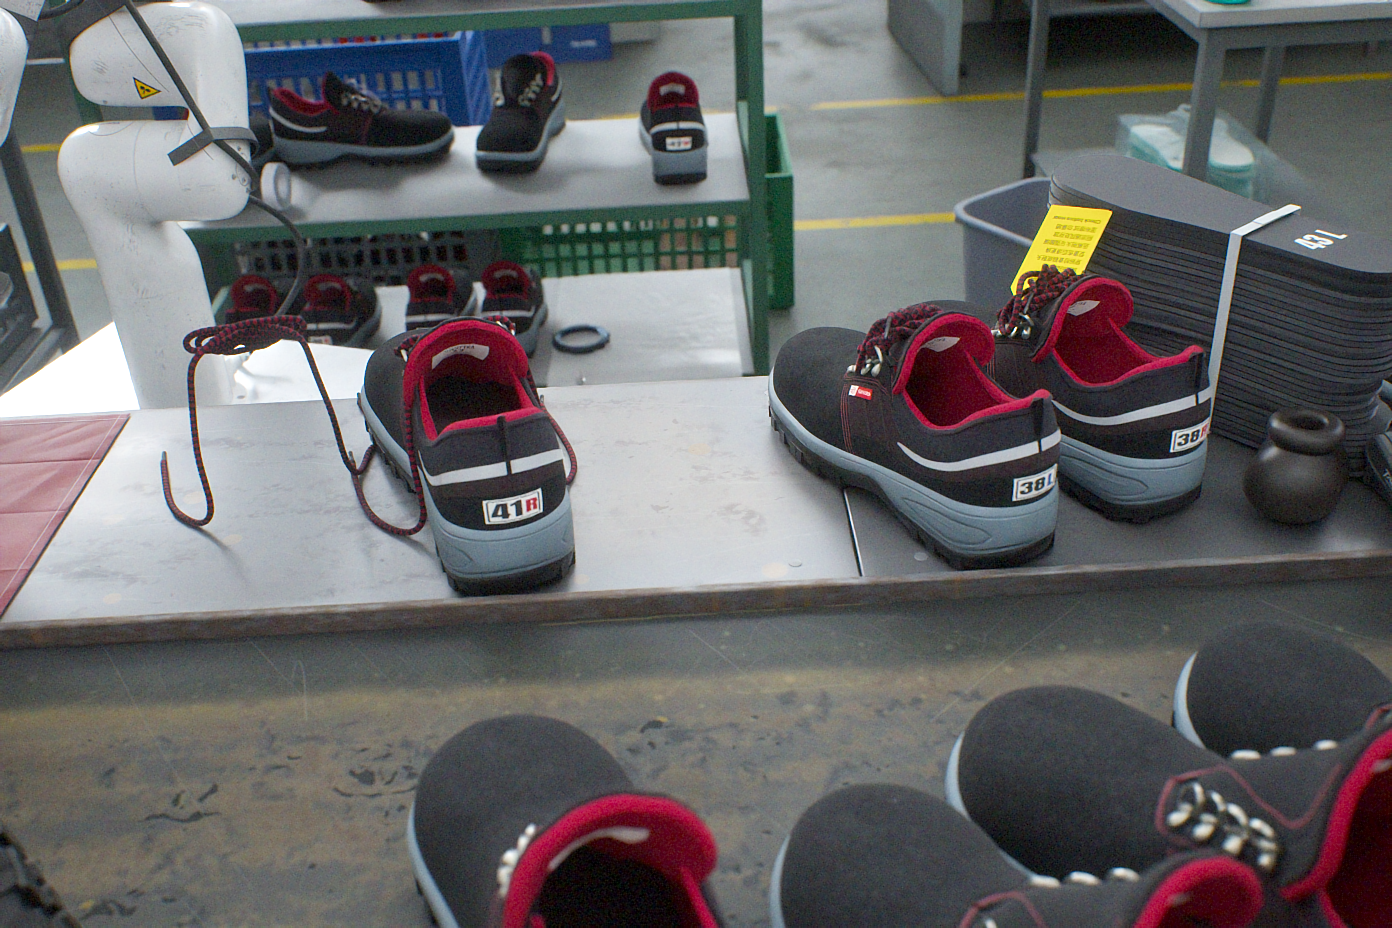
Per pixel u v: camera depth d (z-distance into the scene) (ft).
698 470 3.227
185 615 2.776
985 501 2.740
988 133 12.536
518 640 2.722
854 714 2.497
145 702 2.615
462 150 7.771
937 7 13.350
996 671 2.579
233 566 2.982
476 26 6.467
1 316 7.992
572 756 2.101
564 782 2.041
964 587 2.779
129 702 2.617
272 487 3.249
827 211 11.116
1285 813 1.697
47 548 3.074
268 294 7.998
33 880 1.822
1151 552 2.873
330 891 2.204
